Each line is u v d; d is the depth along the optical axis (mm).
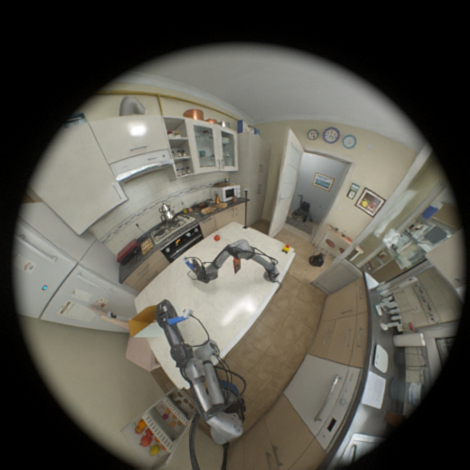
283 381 609
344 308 659
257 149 902
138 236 853
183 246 1002
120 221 552
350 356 268
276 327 1082
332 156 543
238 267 714
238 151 917
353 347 296
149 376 454
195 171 755
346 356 298
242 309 597
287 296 1342
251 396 518
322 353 546
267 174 1553
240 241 399
